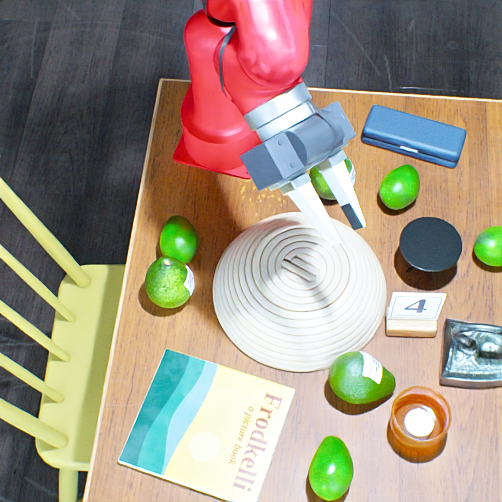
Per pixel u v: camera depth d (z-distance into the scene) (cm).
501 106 152.0
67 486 167.6
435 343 131.7
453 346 126.7
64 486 168.0
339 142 102.8
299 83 102.5
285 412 125.8
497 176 145.4
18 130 242.3
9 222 228.8
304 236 131.1
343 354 125.1
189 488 122.1
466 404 127.3
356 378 122.0
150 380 129.5
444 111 151.6
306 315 125.6
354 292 127.8
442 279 136.7
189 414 125.8
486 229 135.4
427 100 152.8
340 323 126.7
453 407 127.1
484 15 259.9
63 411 157.3
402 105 152.3
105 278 169.5
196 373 128.7
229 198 143.9
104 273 170.0
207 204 143.4
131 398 128.3
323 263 129.1
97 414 157.0
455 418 126.4
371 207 142.9
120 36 257.6
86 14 261.7
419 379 129.1
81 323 165.2
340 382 122.6
